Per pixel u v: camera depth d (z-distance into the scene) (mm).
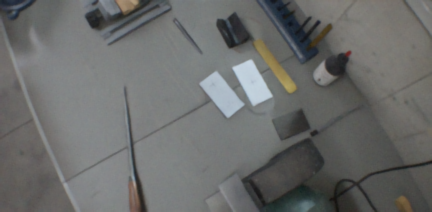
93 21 701
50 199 1464
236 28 735
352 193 672
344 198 668
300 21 775
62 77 702
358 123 715
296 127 698
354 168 687
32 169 1495
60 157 655
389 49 582
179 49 736
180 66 725
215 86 711
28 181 1478
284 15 749
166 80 714
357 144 702
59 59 713
